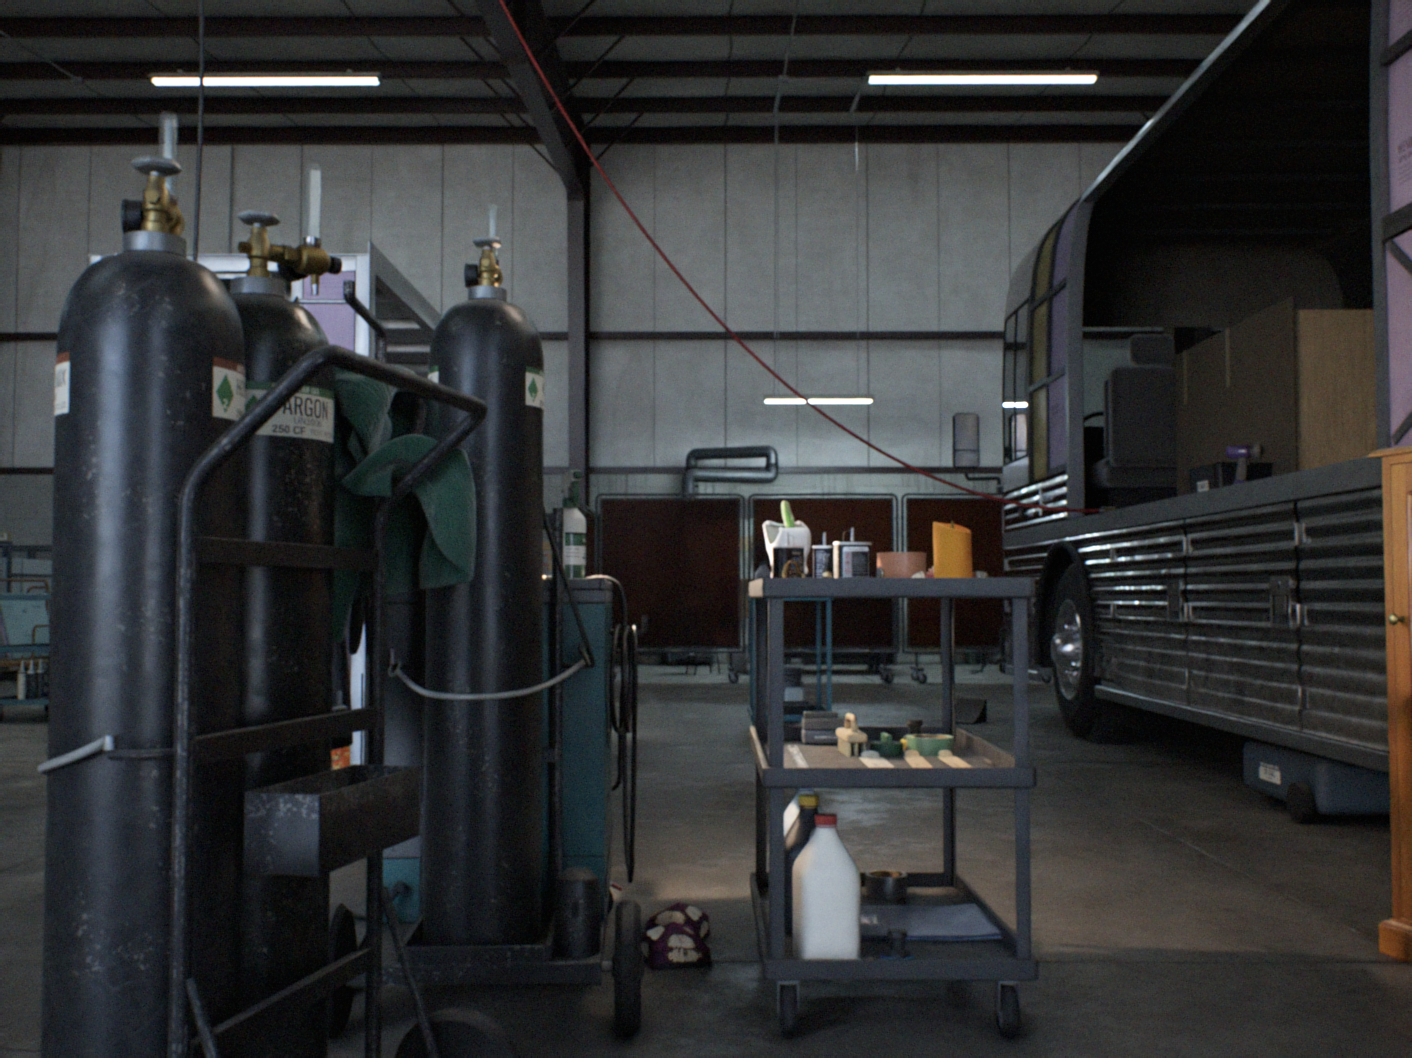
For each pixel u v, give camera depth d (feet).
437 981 8.377
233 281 6.667
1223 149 26.514
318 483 6.569
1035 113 55.929
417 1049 6.931
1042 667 29.481
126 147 58.820
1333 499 15.465
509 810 8.603
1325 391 21.369
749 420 58.004
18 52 47.515
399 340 19.649
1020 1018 9.070
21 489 57.535
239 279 6.641
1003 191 58.454
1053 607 29.469
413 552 7.643
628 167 58.568
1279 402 21.783
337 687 8.341
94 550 5.506
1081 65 48.981
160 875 5.492
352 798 5.848
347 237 58.489
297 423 6.468
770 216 58.408
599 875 9.489
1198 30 44.174
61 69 47.634
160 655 5.526
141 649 5.499
